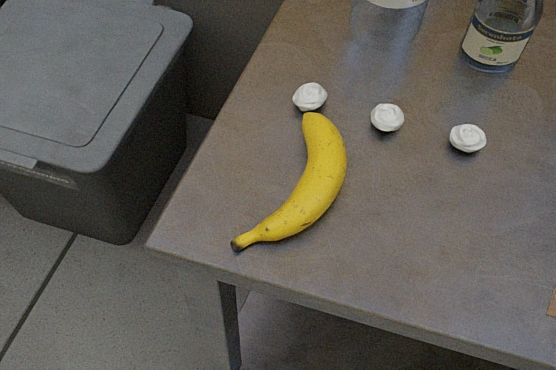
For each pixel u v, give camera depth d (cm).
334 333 134.4
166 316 156.0
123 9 136.1
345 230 72.8
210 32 146.9
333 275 70.8
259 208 73.7
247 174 75.3
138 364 151.6
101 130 124.9
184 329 154.9
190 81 165.4
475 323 68.9
